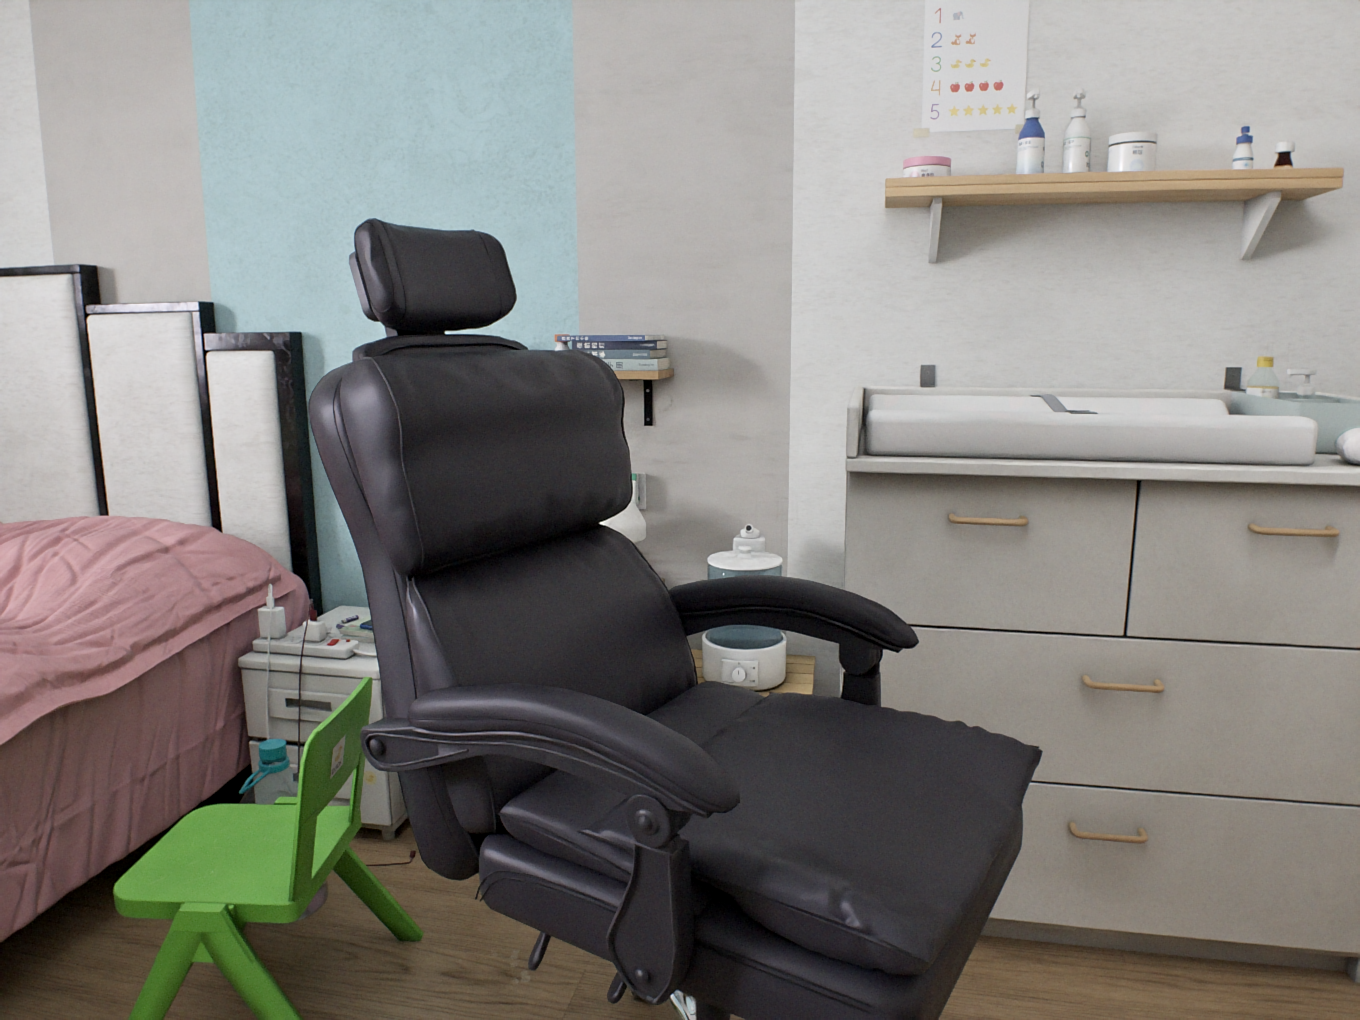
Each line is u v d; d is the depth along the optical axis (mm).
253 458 2255
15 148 2328
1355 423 1475
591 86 1991
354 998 1505
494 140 2058
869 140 1891
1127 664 1469
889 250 1923
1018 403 1789
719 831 924
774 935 872
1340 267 1748
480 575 1150
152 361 2265
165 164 2243
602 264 2057
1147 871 1522
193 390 2266
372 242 1133
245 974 1280
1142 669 1465
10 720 1401
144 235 2292
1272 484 1374
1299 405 1490
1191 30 1729
